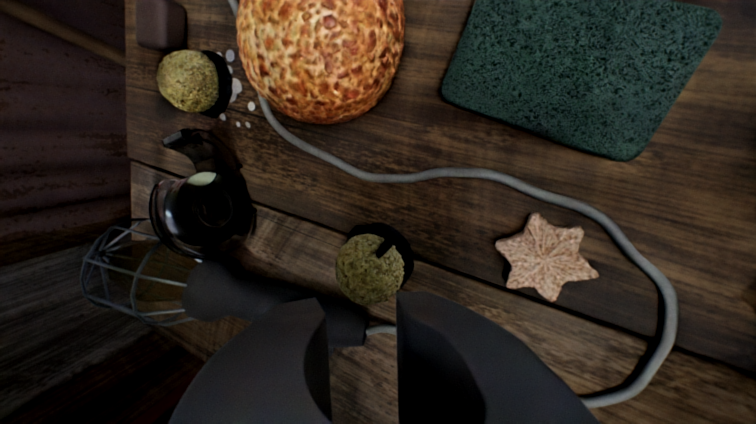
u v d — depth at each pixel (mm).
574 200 175
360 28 161
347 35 161
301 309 105
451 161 203
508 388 59
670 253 166
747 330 159
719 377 167
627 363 183
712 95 149
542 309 197
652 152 162
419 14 196
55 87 557
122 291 476
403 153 215
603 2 135
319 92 174
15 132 527
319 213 250
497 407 55
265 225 276
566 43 143
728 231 155
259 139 262
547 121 151
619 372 185
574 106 145
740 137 148
